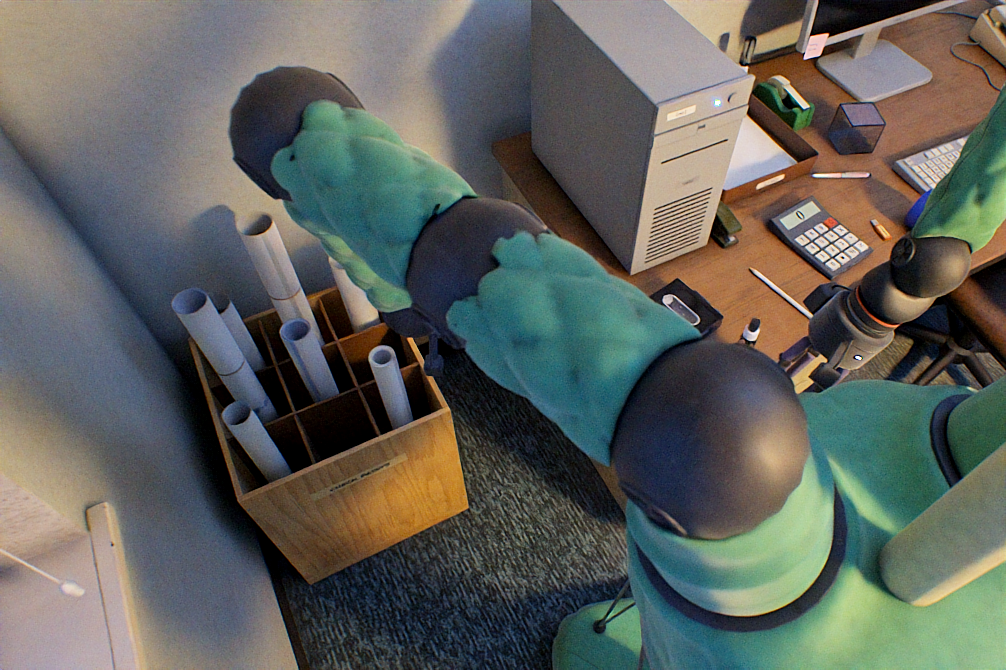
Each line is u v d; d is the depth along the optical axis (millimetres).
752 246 1364
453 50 1341
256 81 499
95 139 1139
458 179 477
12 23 972
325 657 1590
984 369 1990
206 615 1034
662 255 1296
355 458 1359
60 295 1001
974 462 546
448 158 1530
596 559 1745
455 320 437
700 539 419
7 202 949
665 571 467
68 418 840
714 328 1231
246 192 1347
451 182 470
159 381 1355
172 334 1514
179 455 1268
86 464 835
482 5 1301
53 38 1008
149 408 1206
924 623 519
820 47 1540
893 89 1661
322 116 484
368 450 1361
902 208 1443
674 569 460
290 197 524
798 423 383
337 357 1534
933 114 1634
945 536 455
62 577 730
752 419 366
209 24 1096
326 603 1659
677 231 1261
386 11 1220
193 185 1282
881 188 1477
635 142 1095
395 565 1717
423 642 1617
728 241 1352
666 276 1310
